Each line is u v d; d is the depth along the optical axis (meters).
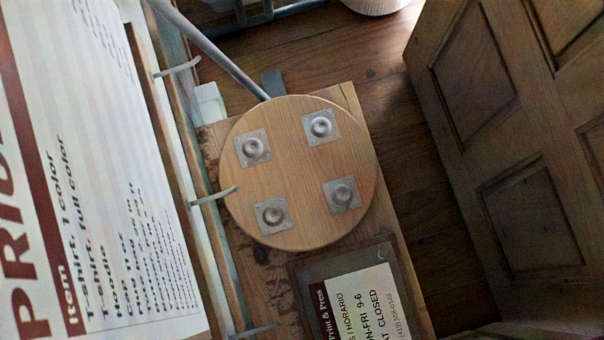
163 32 1.606
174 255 0.809
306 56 2.313
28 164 0.400
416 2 2.335
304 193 1.372
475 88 1.725
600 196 1.258
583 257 1.420
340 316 1.329
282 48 2.317
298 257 1.381
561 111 1.296
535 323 1.867
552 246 1.578
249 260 1.381
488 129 1.759
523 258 1.802
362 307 1.331
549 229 1.562
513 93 1.504
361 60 2.309
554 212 1.502
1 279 0.316
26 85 0.442
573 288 1.526
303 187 1.374
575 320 1.578
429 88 2.106
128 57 0.925
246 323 1.463
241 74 1.674
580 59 1.163
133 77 0.915
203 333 0.850
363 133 1.388
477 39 1.601
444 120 2.065
